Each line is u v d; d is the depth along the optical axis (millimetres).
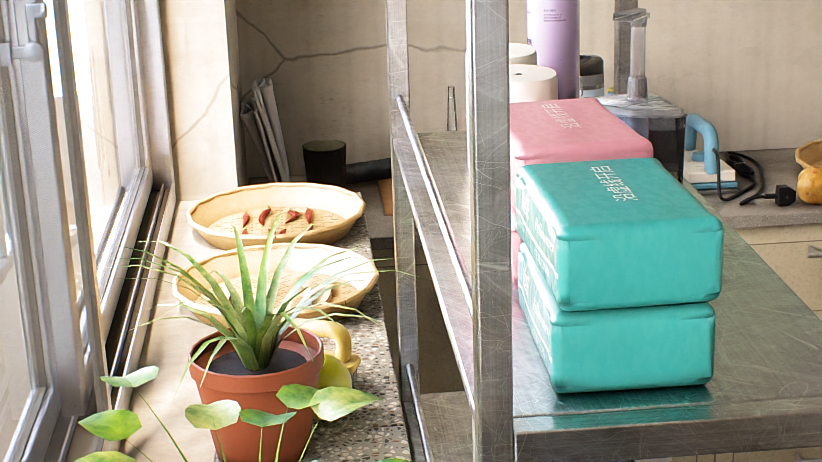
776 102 3099
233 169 2546
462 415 1852
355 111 3024
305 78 2993
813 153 3013
